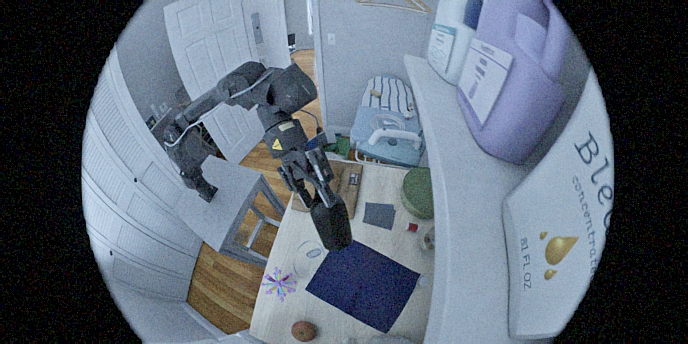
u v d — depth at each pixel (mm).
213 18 682
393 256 465
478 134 124
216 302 876
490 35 77
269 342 276
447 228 85
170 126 233
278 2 1738
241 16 921
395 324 331
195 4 404
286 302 371
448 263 72
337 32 1130
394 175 650
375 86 1139
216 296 914
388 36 1085
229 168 645
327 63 1403
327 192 287
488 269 65
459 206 92
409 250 474
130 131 377
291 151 278
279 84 218
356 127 828
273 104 248
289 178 314
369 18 980
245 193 571
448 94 192
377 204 573
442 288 68
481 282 61
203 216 497
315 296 390
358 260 459
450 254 75
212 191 554
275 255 460
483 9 70
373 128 817
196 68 855
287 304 367
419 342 281
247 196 565
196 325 536
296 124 273
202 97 214
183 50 626
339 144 1770
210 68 995
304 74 244
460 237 80
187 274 903
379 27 1033
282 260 452
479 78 114
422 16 851
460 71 190
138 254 398
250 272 1125
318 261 457
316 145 328
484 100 108
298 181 327
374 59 1295
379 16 948
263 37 2366
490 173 108
